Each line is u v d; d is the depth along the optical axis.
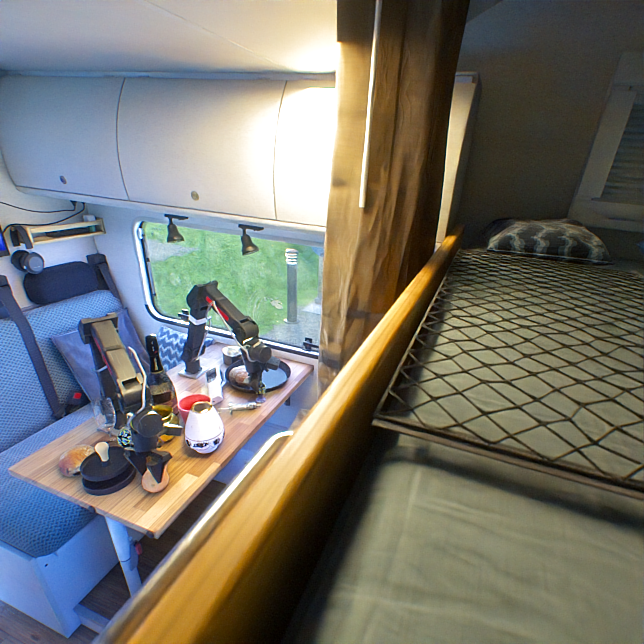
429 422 0.346
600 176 1.088
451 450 0.314
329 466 0.272
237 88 1.141
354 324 0.746
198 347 1.542
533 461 0.285
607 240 1.184
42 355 1.667
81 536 1.374
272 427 1.991
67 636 1.437
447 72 0.678
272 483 0.221
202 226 1.661
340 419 0.283
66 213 1.761
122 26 0.775
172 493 1.060
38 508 1.300
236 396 1.499
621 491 0.264
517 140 1.156
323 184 1.104
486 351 0.488
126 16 0.711
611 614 0.206
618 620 0.203
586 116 1.079
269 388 1.522
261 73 1.133
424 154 0.617
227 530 0.192
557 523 0.257
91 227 1.822
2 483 1.383
